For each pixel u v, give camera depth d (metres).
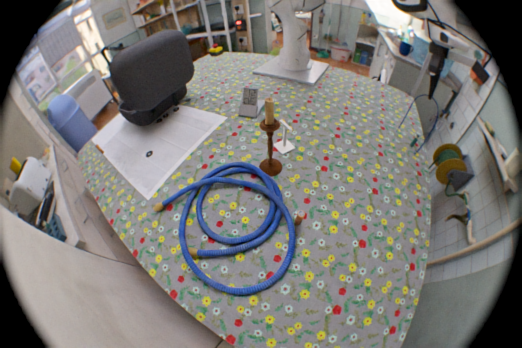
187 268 0.304
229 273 0.296
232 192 0.392
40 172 0.362
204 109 0.599
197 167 0.443
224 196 0.388
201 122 0.554
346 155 0.427
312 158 0.429
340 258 0.292
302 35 0.577
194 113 0.591
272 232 0.324
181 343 0.252
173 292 0.277
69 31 1.431
